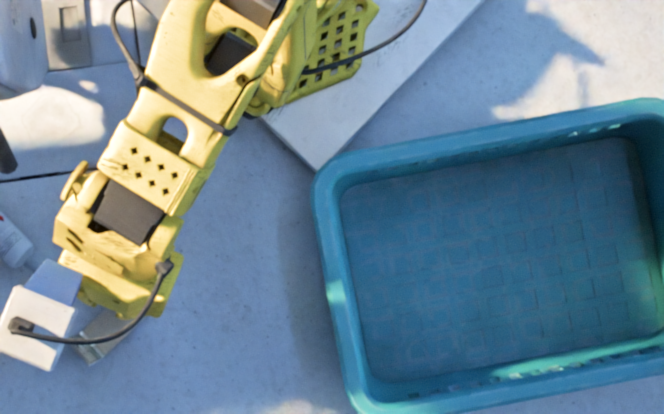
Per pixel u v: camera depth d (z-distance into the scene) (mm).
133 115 842
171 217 853
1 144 975
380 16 1064
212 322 1076
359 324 1057
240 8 830
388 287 1073
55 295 876
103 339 840
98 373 1075
